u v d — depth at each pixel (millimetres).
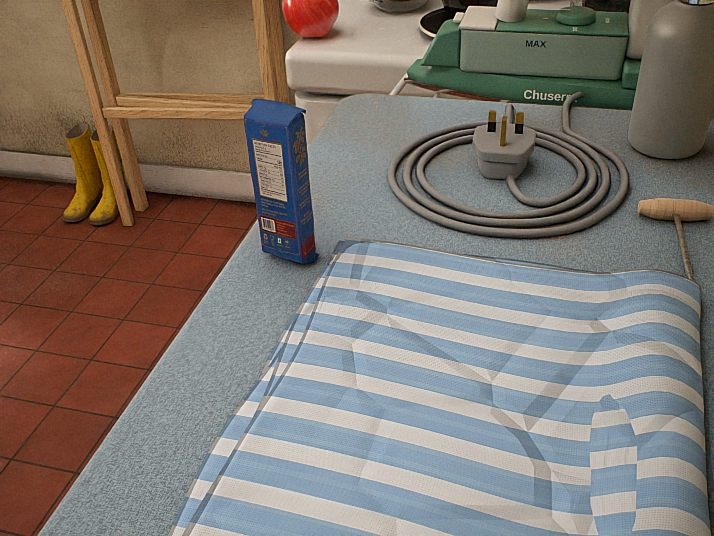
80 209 2265
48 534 349
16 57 2238
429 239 535
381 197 586
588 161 605
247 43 2008
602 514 332
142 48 2104
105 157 2094
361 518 342
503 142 587
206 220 2237
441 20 993
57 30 2144
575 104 729
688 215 529
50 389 1679
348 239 528
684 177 590
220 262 2055
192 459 382
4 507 1423
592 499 341
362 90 952
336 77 950
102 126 2035
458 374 415
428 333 444
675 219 526
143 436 396
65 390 1674
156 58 2111
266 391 410
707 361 422
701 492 332
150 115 1999
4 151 2460
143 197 2282
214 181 2298
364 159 640
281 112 452
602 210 544
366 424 388
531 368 416
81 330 1843
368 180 609
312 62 948
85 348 1787
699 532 315
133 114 2004
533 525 335
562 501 344
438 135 664
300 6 943
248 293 493
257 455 372
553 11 756
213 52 2052
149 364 1731
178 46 2070
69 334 1833
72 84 2242
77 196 2288
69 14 1854
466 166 621
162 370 437
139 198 2265
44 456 1521
